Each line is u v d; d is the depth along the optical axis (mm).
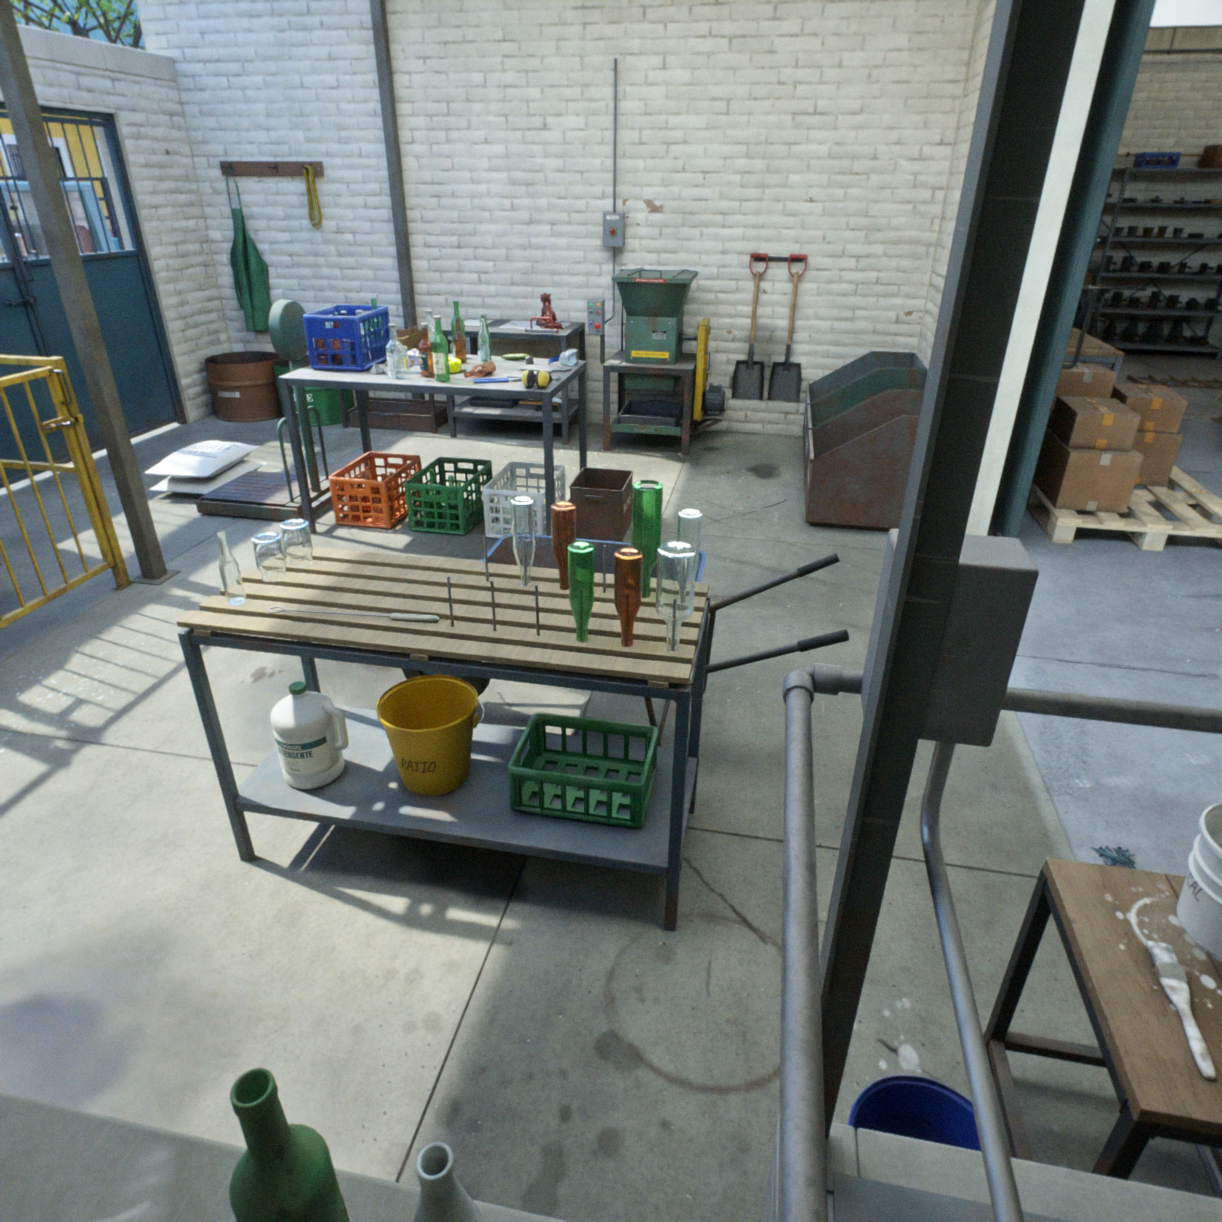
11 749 2726
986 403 533
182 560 4095
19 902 2150
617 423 5929
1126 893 1406
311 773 2200
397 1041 1811
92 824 2412
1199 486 4816
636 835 2083
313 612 1959
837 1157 902
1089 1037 1835
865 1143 920
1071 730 2875
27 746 2741
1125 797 2561
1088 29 3287
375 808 2164
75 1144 836
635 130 5514
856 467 4347
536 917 2121
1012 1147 1504
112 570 3776
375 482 4357
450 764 2166
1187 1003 1202
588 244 5899
